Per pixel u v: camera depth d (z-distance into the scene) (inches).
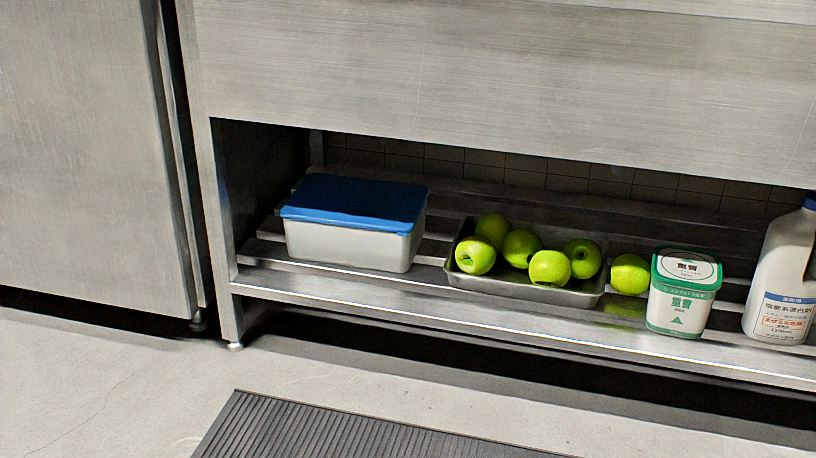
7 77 51.83
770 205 68.65
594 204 69.67
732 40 40.55
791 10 38.51
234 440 53.94
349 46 46.23
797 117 41.65
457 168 74.79
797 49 39.94
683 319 52.56
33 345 62.49
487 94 45.53
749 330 53.15
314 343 63.26
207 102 50.71
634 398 58.17
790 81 40.82
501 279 56.22
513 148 46.83
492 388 58.95
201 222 57.86
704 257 53.67
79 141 52.99
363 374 60.13
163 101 50.83
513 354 62.39
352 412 56.31
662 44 41.57
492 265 58.74
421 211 60.30
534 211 68.44
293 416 55.88
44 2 48.17
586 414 56.68
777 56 40.36
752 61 40.81
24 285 61.78
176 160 54.15
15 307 66.80
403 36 45.06
